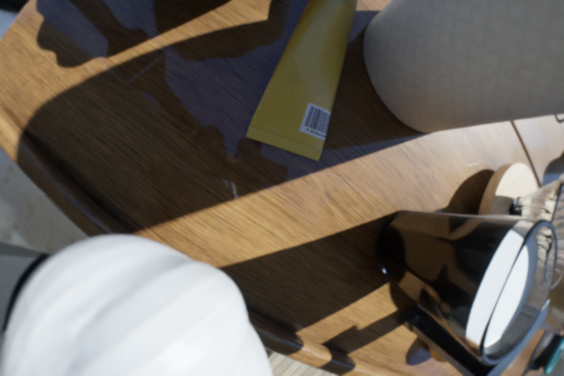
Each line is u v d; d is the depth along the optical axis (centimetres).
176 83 14.5
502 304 8.6
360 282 18.2
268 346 15.0
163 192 14.9
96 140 13.7
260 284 16.6
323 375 100.1
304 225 16.8
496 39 6.8
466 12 7.3
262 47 15.3
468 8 7.1
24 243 23.2
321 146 16.4
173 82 14.4
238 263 16.2
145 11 13.4
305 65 14.3
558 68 5.2
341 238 17.5
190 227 15.4
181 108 14.7
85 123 13.4
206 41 14.5
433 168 18.7
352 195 17.4
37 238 23.7
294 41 14.0
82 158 13.6
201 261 15.7
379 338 19.3
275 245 16.6
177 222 15.2
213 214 15.6
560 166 26.0
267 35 15.3
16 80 11.6
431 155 18.6
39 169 11.3
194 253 15.6
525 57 6.1
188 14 14.1
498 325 8.8
